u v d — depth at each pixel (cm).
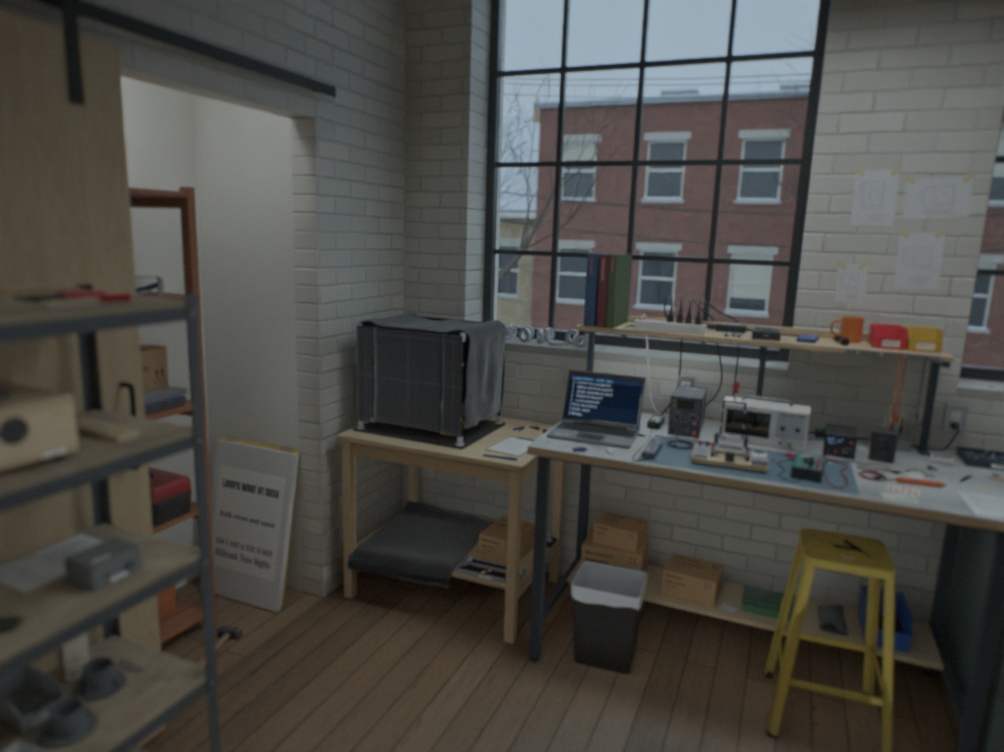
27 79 167.0
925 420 260.7
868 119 260.1
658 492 316.8
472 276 344.5
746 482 224.8
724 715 245.9
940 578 265.3
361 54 299.1
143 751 203.0
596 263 281.0
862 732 239.6
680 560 296.8
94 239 187.3
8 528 174.2
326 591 317.6
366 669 265.1
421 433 303.3
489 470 277.2
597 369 318.7
